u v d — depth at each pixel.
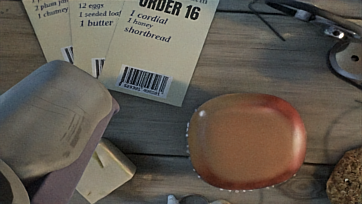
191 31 0.418
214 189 0.442
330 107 0.428
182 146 0.436
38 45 0.424
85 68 0.424
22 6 0.419
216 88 0.427
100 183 0.411
